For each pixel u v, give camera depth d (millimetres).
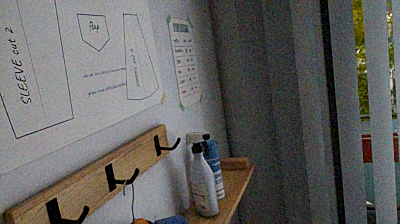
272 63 1362
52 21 604
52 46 599
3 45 505
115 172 715
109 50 762
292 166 1457
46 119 572
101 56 732
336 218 1564
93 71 701
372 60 1266
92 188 641
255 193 1658
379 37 1271
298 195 1488
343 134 1350
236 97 1583
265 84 1454
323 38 1472
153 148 880
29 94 543
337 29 1282
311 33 1341
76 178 603
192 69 1249
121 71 800
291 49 1398
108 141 731
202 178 996
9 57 513
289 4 1374
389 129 1349
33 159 539
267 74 1455
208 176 999
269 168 1504
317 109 1412
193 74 1255
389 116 1342
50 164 574
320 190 1558
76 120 640
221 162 1400
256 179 1641
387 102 1328
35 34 565
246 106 1578
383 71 1299
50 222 539
